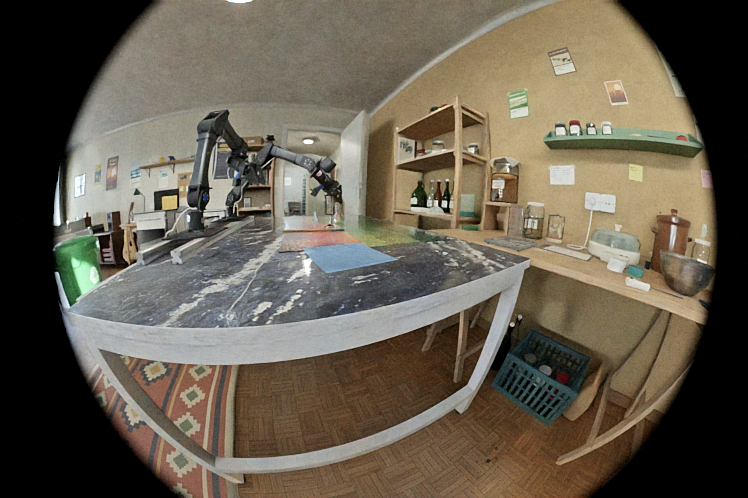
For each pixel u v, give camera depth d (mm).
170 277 197
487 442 403
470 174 1315
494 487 194
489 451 358
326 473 302
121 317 66
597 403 316
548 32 433
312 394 671
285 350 183
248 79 1442
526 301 942
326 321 192
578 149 591
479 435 447
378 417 589
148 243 788
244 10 485
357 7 749
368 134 3057
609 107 353
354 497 220
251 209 2207
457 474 293
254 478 188
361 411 615
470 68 1086
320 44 1161
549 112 681
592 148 516
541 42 515
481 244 638
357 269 346
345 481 281
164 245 290
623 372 282
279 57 1225
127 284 122
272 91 1865
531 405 479
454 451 397
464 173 1367
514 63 754
